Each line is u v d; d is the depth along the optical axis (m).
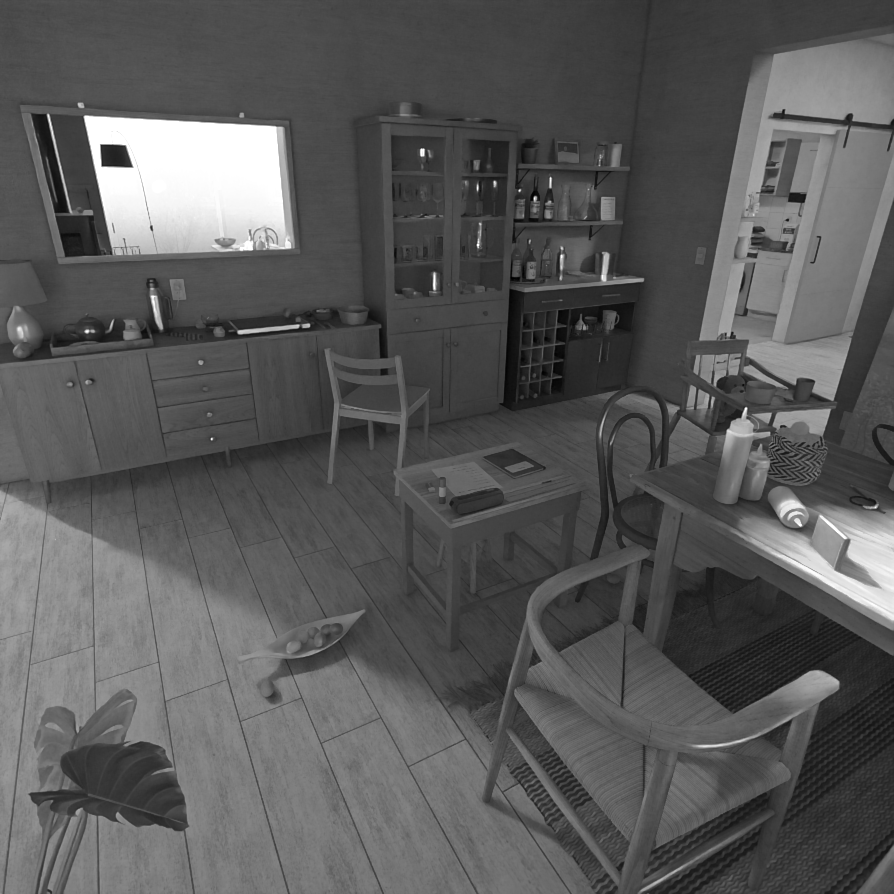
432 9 3.586
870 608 1.321
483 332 4.172
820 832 1.611
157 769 1.200
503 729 1.563
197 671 2.116
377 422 4.271
